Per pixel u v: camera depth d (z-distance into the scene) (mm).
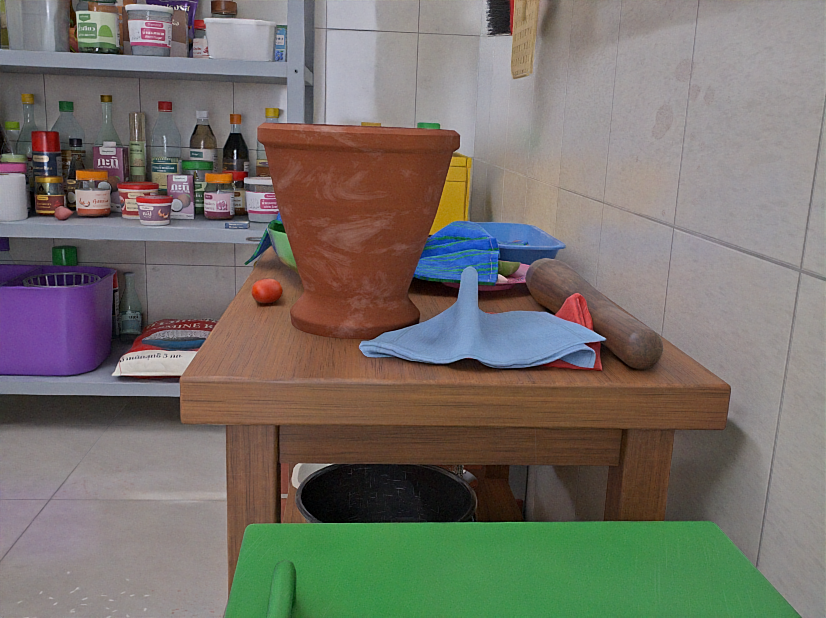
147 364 1919
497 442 700
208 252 2317
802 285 605
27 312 1888
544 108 1449
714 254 754
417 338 728
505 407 648
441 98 2265
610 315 730
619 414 656
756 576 515
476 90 2267
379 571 503
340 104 2250
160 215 1857
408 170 706
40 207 1936
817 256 587
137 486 1679
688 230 814
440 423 647
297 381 631
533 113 1538
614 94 1057
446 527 561
